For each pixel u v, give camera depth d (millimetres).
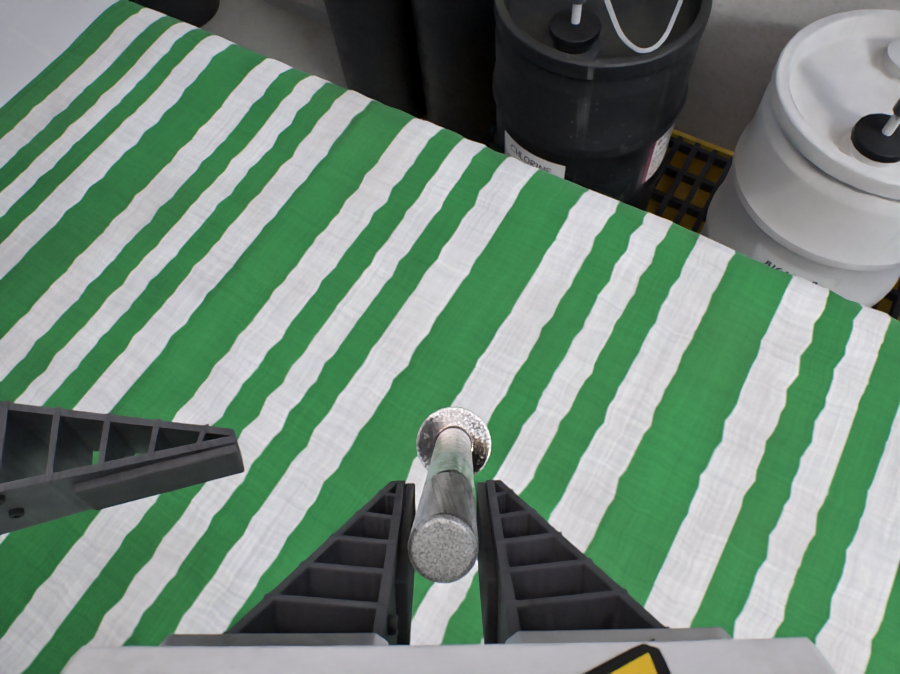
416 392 532
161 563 485
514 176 615
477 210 604
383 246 597
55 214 640
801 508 472
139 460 131
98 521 502
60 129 692
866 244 868
